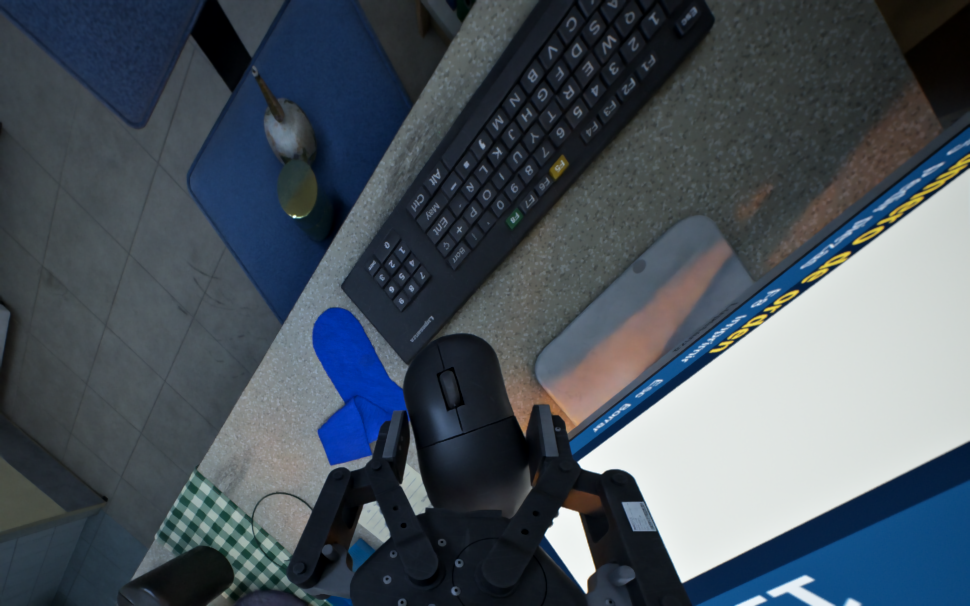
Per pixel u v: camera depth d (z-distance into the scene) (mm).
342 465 501
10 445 1484
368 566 110
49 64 975
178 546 647
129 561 1798
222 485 565
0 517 1284
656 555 93
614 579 95
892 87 263
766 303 220
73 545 1822
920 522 88
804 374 153
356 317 415
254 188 604
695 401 202
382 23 796
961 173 169
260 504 564
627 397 278
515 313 377
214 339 1199
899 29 329
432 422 150
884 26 253
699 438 176
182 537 635
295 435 498
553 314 370
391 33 799
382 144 544
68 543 1772
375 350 425
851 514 101
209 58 555
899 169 221
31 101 1023
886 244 173
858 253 185
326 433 477
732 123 288
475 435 143
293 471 524
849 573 92
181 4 448
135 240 1121
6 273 1274
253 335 1162
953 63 398
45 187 1116
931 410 105
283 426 496
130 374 1332
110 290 1210
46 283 1254
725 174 300
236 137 581
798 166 289
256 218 620
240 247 655
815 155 285
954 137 195
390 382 435
